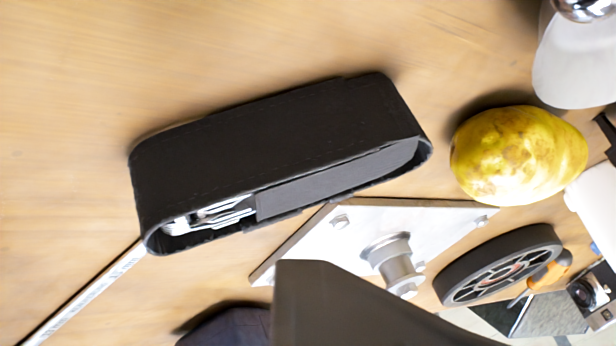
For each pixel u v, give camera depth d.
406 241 0.425
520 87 0.322
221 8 0.196
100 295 0.343
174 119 0.235
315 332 0.110
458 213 0.434
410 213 0.397
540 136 0.308
